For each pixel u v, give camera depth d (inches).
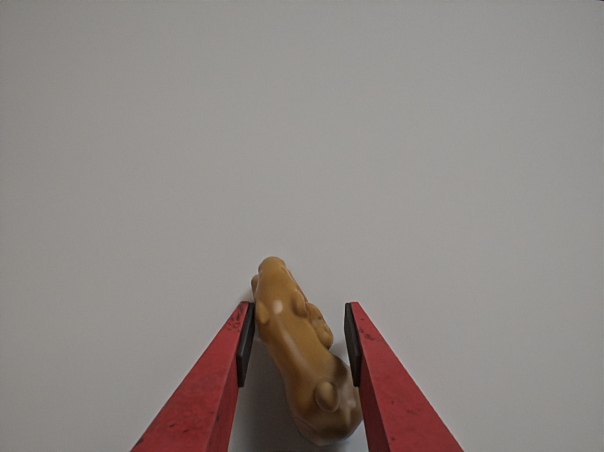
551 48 8.20
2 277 6.36
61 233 6.63
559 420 5.91
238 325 5.19
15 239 6.57
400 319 6.33
